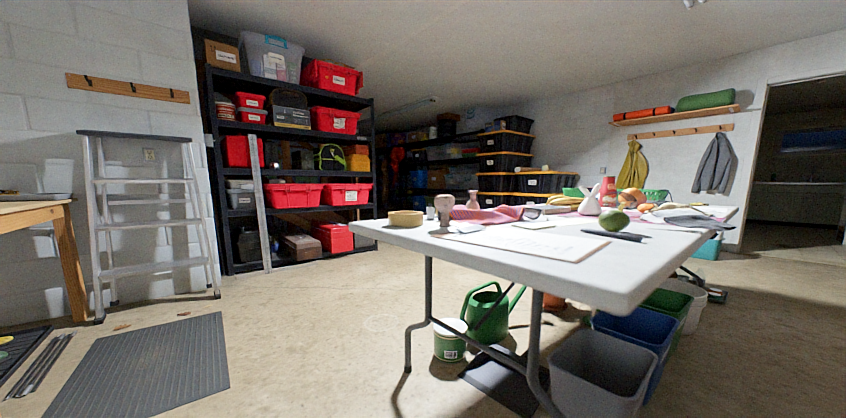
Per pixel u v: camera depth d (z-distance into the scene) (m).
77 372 1.014
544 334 1.276
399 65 2.877
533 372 0.614
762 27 2.162
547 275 0.397
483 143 3.904
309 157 2.346
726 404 0.875
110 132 1.374
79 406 0.861
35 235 1.357
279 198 2.157
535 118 4.160
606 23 2.110
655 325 0.999
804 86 3.312
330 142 2.846
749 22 2.094
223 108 1.956
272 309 1.522
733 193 2.718
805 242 3.232
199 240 1.701
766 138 4.831
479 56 2.668
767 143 4.828
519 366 0.650
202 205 1.747
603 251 0.520
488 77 3.204
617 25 2.137
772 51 2.457
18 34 1.261
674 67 2.917
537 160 4.202
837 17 2.029
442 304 1.587
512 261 0.453
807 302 1.620
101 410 0.846
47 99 1.333
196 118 1.679
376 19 2.062
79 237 1.446
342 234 2.481
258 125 2.060
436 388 0.941
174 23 1.571
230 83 2.139
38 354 1.123
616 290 0.336
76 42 1.365
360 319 1.413
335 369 1.036
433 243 0.590
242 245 2.123
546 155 4.091
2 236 1.298
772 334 1.278
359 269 2.218
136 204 1.563
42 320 1.398
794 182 4.270
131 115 1.509
